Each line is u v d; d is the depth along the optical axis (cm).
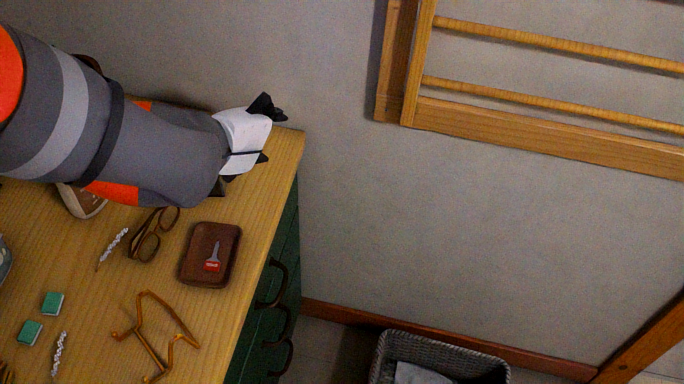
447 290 168.0
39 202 114.7
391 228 149.3
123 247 110.2
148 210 114.6
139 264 108.5
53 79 57.2
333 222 153.3
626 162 110.2
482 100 108.7
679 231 125.1
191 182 74.3
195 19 109.1
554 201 126.7
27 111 53.9
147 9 109.8
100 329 101.9
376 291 178.5
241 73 117.4
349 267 170.5
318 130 125.7
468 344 189.3
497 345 186.6
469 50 100.6
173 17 109.9
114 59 122.8
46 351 99.6
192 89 124.6
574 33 93.5
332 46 106.6
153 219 113.6
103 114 63.3
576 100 103.9
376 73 109.3
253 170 120.3
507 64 101.1
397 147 124.3
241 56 113.8
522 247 142.8
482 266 153.7
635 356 169.1
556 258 143.2
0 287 105.3
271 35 107.9
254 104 96.9
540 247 141.1
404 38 99.2
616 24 90.5
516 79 103.2
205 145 75.4
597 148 109.1
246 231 112.8
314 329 198.8
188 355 100.1
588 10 89.8
